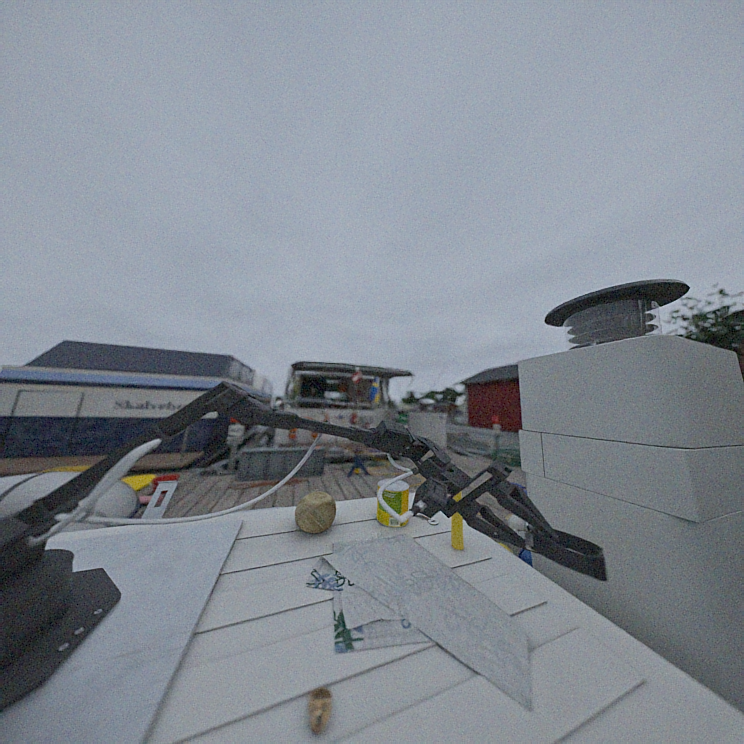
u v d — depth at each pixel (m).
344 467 2.242
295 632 0.238
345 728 0.168
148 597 0.264
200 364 3.082
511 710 0.180
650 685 0.201
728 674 0.240
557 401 0.411
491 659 0.215
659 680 0.205
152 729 0.163
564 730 0.169
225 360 3.268
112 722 0.162
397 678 0.200
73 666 0.194
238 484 1.692
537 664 0.213
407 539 0.388
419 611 0.262
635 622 0.296
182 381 2.805
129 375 2.640
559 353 0.416
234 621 0.245
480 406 7.301
